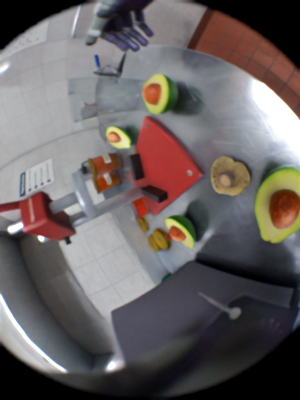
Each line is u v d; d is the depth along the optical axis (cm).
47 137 64.0
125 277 46.9
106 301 39.2
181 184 20.7
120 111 29.2
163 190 26.0
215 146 13.2
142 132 23.6
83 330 26.9
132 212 38.6
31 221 12.3
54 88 36.2
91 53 26.4
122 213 58.8
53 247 43.8
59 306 30.5
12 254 27.9
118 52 32.2
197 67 7.7
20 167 54.0
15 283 19.6
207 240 21.4
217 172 13.4
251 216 11.6
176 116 16.0
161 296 18.5
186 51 6.5
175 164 19.9
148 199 34.7
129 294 43.3
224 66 5.0
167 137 18.6
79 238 49.7
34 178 54.3
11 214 41.1
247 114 7.1
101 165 39.8
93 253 48.5
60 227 18.2
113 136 30.2
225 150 12.2
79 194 15.2
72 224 25.5
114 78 29.2
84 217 26.9
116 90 34.1
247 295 7.9
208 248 21.8
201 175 16.4
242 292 9.9
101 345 23.5
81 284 40.1
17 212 43.2
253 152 8.8
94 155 72.3
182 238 22.1
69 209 54.1
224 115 9.7
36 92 29.9
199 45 27.3
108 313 36.1
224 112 9.5
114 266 48.2
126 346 7.8
